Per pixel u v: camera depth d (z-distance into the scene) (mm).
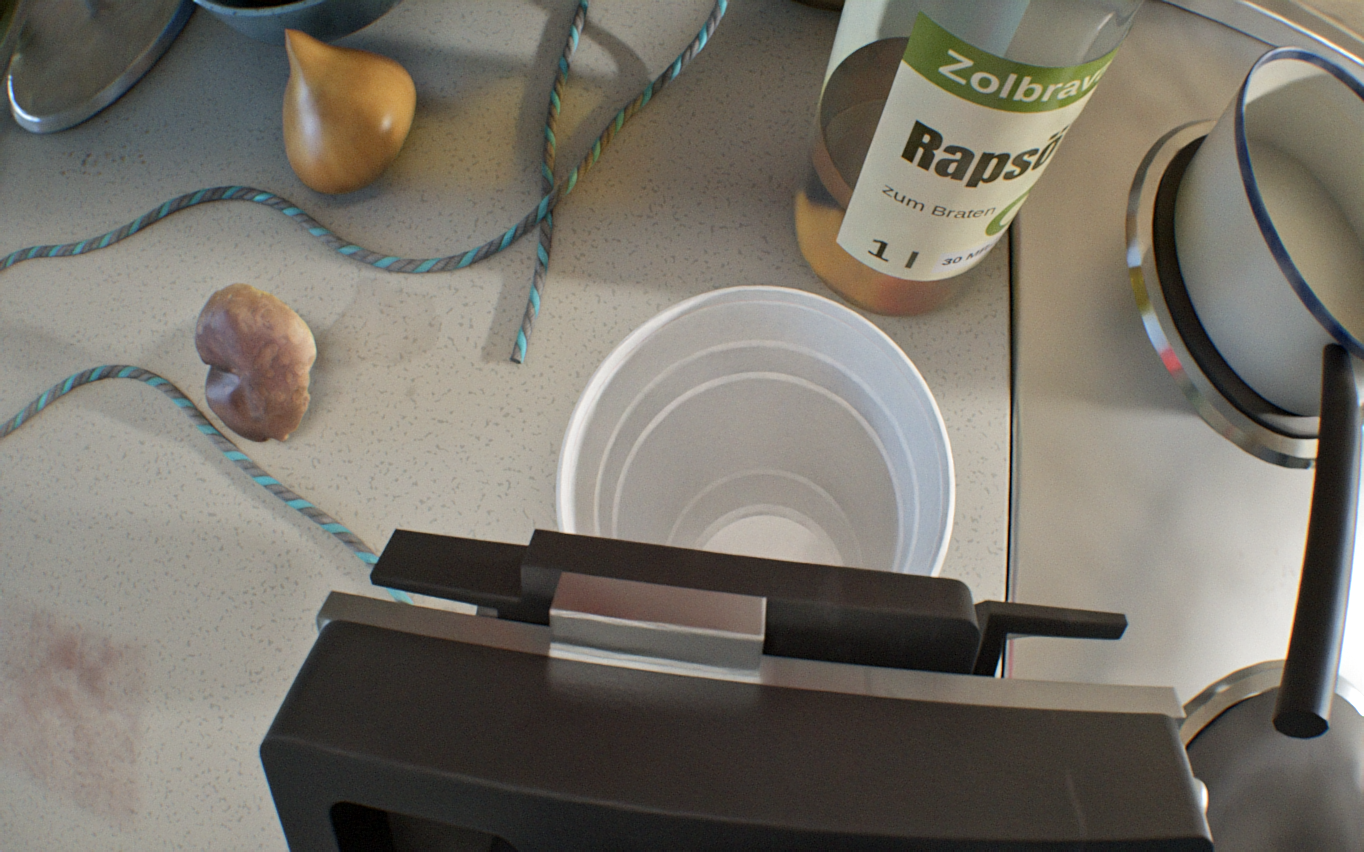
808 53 416
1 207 377
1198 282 369
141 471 347
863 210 321
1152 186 403
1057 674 347
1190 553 363
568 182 381
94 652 326
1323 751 330
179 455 350
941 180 286
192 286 370
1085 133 415
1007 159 273
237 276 372
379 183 387
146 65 394
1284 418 371
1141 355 386
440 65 404
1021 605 115
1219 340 369
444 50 407
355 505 350
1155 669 349
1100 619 114
